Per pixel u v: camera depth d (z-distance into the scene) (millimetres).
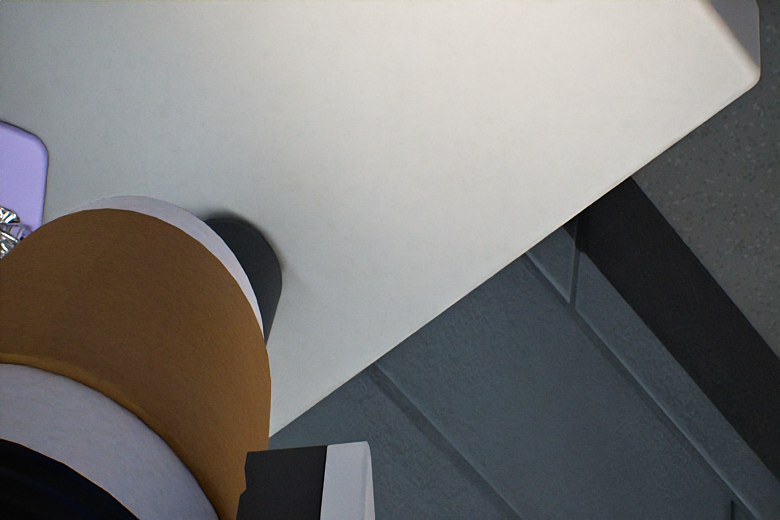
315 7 379
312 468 170
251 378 221
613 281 1342
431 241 415
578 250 1322
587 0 364
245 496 167
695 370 1394
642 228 1429
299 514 163
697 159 1438
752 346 1511
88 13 392
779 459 1455
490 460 1090
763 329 1540
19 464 159
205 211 423
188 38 391
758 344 1524
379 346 440
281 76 393
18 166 422
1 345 181
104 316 195
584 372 1241
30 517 156
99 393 180
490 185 400
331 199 413
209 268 230
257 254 415
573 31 370
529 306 1217
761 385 1491
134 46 396
